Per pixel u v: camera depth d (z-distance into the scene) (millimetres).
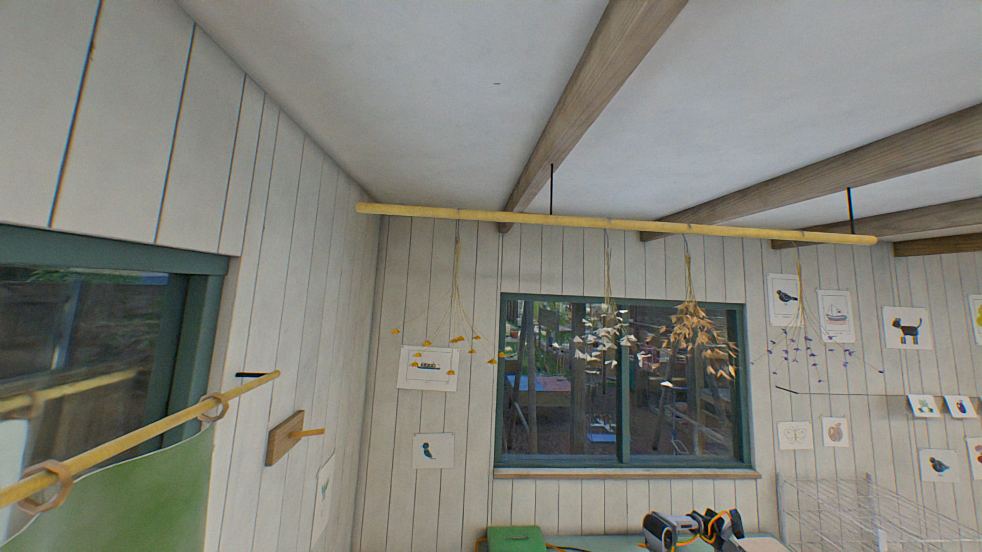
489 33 498
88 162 372
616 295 1720
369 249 1484
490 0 441
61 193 349
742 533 1173
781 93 608
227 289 626
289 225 802
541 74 586
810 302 1810
